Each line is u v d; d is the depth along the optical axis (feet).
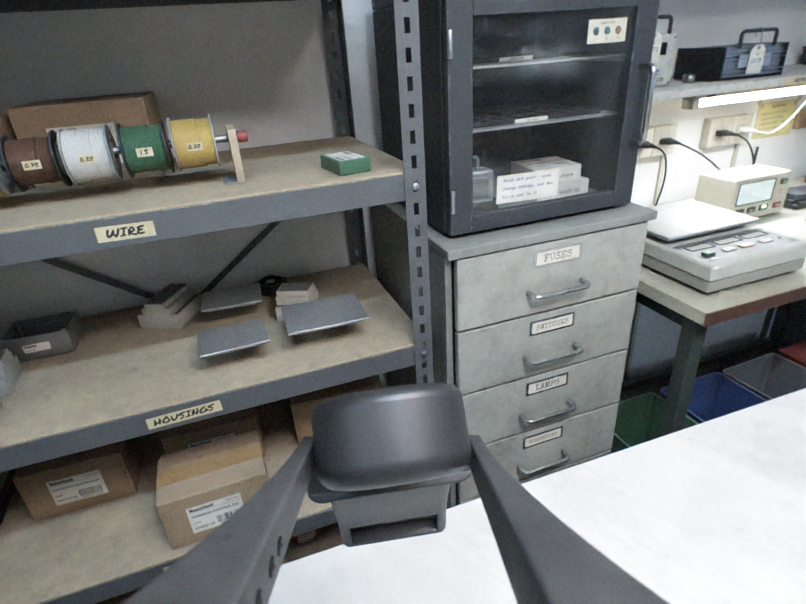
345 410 0.437
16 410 2.809
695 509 2.265
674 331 6.357
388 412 0.428
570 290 3.194
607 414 4.003
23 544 3.378
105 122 2.792
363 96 3.929
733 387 5.446
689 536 2.148
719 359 6.591
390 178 2.670
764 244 3.624
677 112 5.004
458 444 0.449
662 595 1.932
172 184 2.772
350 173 2.707
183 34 3.375
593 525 2.225
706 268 3.399
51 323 3.509
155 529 3.418
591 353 3.652
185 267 3.997
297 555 4.533
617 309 3.559
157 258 3.898
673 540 2.136
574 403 3.726
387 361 3.147
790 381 5.730
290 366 3.029
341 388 4.034
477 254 2.964
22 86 3.200
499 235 3.078
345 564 2.133
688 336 3.536
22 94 3.216
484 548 2.158
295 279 4.185
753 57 4.125
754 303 3.396
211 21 3.399
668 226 3.881
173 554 3.236
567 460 3.897
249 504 0.362
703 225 3.852
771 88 4.346
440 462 0.430
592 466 2.527
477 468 0.457
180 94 3.509
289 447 4.046
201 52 3.451
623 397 6.518
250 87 3.638
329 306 3.272
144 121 2.847
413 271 2.939
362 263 4.403
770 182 4.643
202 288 4.111
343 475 0.430
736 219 3.923
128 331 3.557
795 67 4.881
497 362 3.375
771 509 2.240
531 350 3.437
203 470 3.326
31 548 3.345
